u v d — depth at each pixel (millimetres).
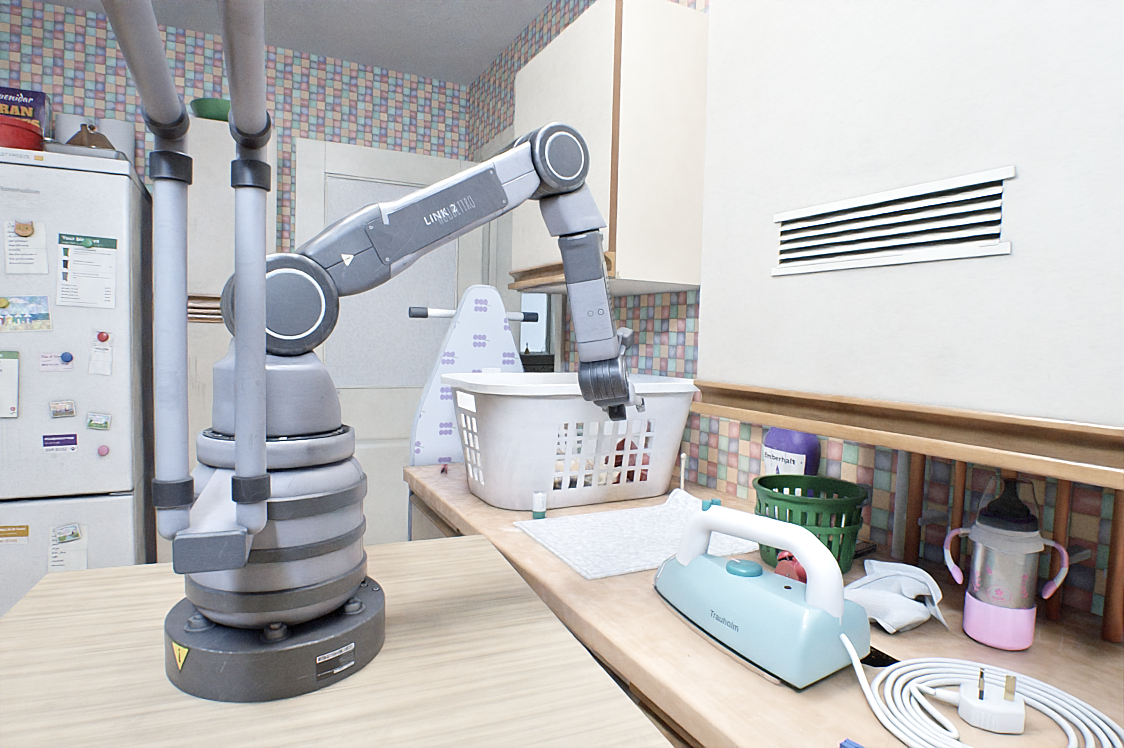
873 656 671
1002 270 541
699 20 1310
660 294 1621
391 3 2206
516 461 1187
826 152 707
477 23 2342
